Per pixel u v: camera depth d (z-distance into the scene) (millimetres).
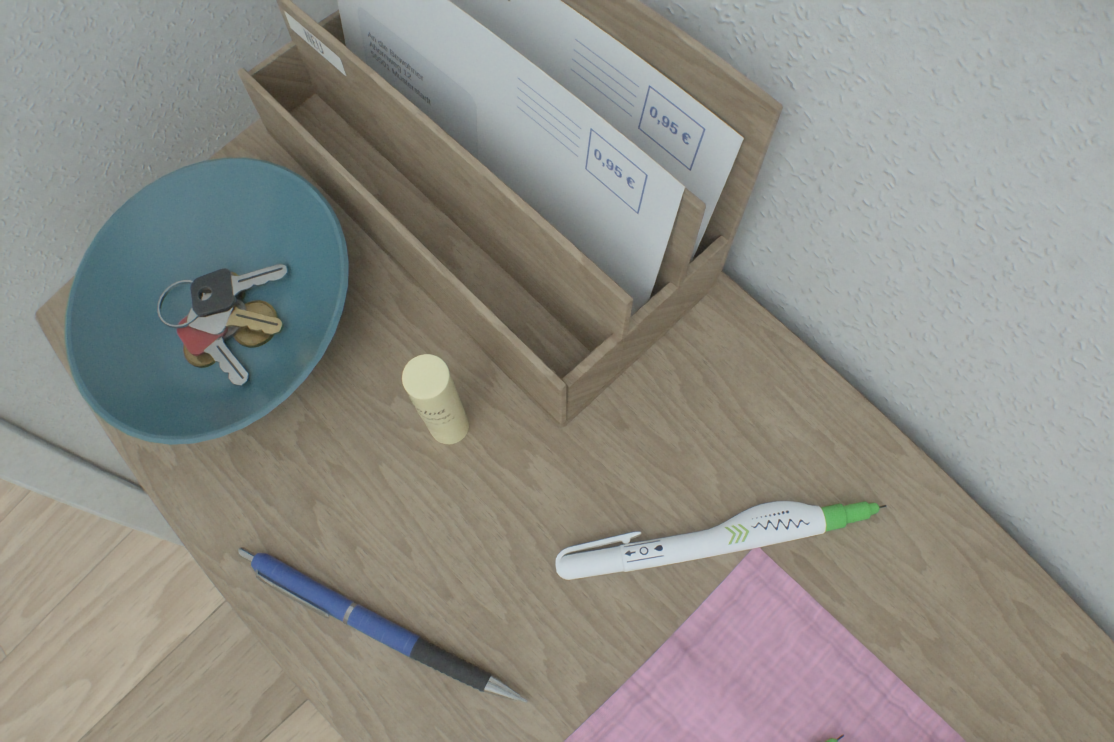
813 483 346
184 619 1074
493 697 313
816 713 309
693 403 359
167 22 405
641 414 357
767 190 331
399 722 309
